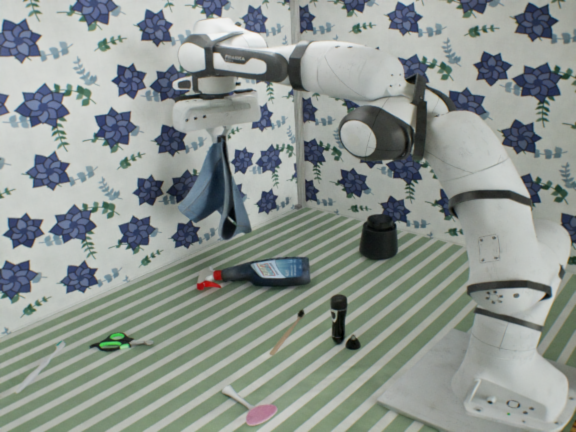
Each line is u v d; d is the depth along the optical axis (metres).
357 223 1.725
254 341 1.133
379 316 1.210
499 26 1.209
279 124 1.667
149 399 0.961
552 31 1.138
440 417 0.876
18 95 1.029
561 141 1.235
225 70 0.929
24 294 1.173
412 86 0.840
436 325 1.165
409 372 0.997
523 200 0.738
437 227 1.569
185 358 1.081
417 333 1.139
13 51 0.991
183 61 0.970
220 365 1.057
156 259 1.452
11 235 1.110
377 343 1.111
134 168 1.306
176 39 1.277
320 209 1.839
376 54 0.799
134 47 1.197
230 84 1.111
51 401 0.952
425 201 1.558
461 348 1.060
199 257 1.526
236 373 1.032
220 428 0.887
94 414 0.920
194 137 1.422
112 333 1.171
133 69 1.214
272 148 1.677
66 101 1.114
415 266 1.433
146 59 1.232
